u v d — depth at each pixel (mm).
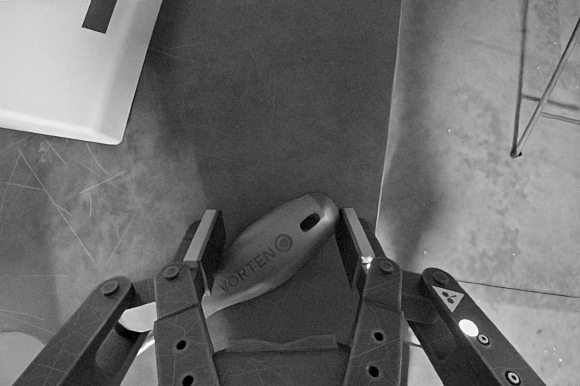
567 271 1010
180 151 144
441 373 75
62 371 54
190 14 155
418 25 1147
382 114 147
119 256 137
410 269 1011
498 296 998
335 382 56
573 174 1062
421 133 1082
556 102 1104
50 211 140
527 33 1148
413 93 1104
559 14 1164
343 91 149
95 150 144
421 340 85
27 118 109
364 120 147
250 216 140
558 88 1113
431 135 1081
